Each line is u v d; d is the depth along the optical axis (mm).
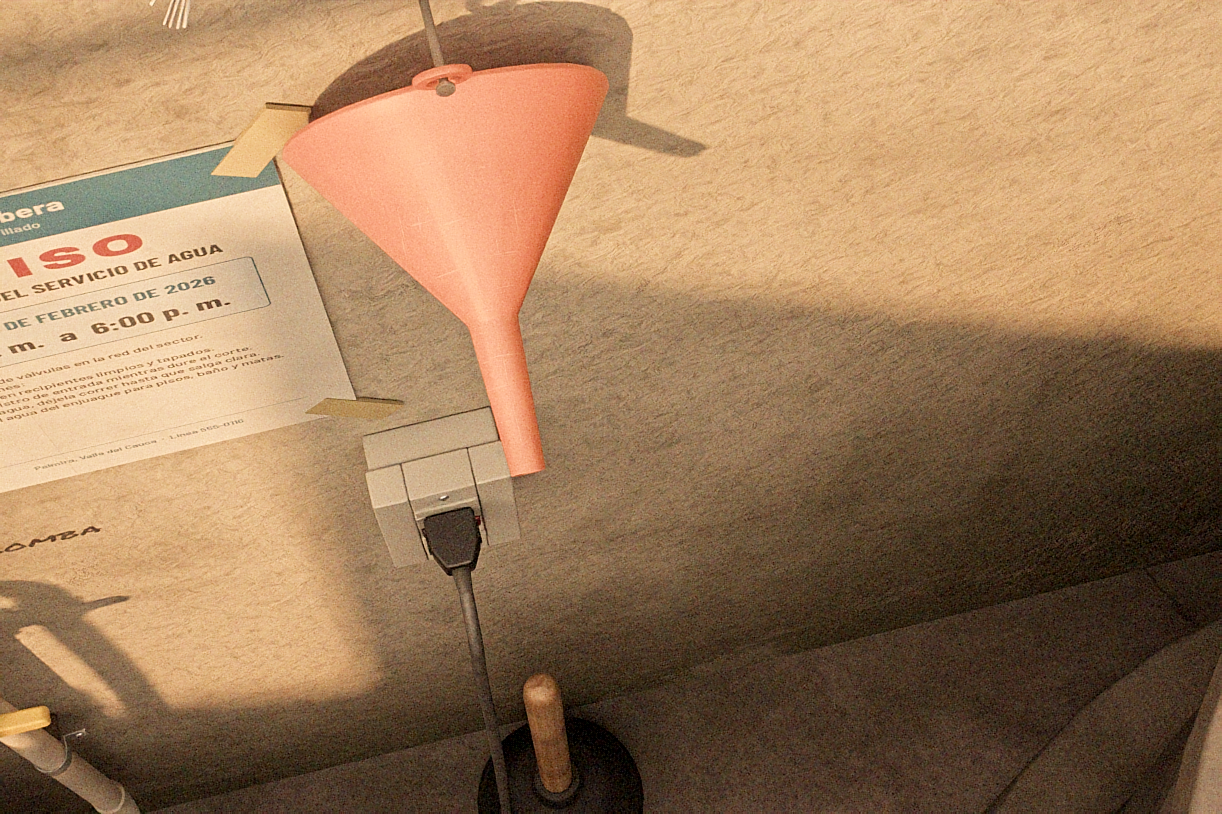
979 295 1140
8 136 748
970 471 1465
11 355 910
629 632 1663
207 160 793
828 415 1272
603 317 1040
